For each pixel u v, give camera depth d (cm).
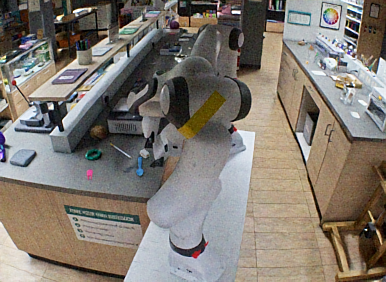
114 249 153.6
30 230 156.3
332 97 222.3
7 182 130.9
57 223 147.0
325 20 370.3
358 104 213.8
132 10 563.5
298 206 240.3
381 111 180.3
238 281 179.1
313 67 287.9
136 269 97.6
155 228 115.5
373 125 184.4
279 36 819.0
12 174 131.3
